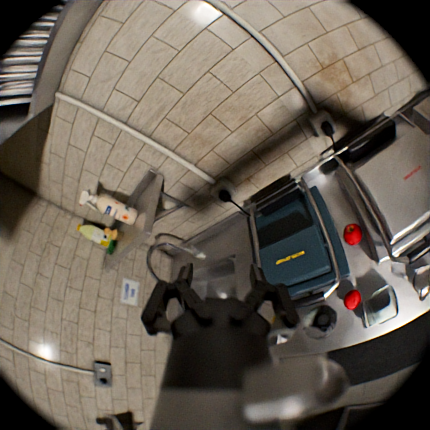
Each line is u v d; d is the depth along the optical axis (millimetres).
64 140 454
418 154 146
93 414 251
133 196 734
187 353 74
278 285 158
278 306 139
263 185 704
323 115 371
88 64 249
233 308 134
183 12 172
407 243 195
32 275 511
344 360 583
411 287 172
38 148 442
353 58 182
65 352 434
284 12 139
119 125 439
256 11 158
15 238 490
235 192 680
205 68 328
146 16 167
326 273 360
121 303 843
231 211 857
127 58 273
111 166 600
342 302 364
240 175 661
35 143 416
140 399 511
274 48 253
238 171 645
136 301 914
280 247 452
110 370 530
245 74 337
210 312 121
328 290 296
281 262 430
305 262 374
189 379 56
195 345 78
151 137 513
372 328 231
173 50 275
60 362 372
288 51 250
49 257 637
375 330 218
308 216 503
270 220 625
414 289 158
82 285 725
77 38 151
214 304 140
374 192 275
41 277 552
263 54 276
